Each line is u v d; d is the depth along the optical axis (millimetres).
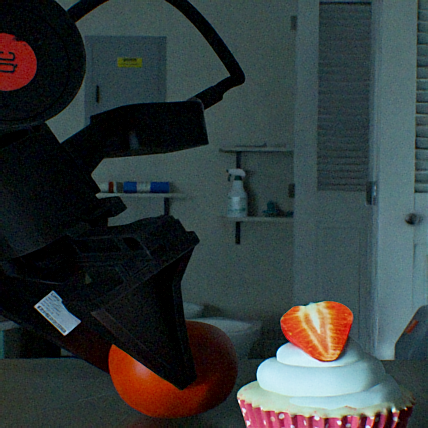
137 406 427
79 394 494
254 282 4182
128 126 423
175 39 4116
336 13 3593
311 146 3612
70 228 392
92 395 492
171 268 390
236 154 4148
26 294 450
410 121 2153
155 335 401
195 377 416
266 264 4181
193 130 438
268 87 4146
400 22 2142
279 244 4180
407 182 2159
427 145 2176
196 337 425
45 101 326
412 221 2127
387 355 2176
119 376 426
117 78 4101
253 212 4168
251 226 4170
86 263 397
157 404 420
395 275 2168
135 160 4131
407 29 2143
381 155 2155
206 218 4158
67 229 391
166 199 4062
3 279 445
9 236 388
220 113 4141
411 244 2165
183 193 4148
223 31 4125
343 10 3611
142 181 4071
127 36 4101
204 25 462
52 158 392
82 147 427
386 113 2151
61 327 455
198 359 420
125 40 4102
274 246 4179
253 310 4187
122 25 4102
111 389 507
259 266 4180
